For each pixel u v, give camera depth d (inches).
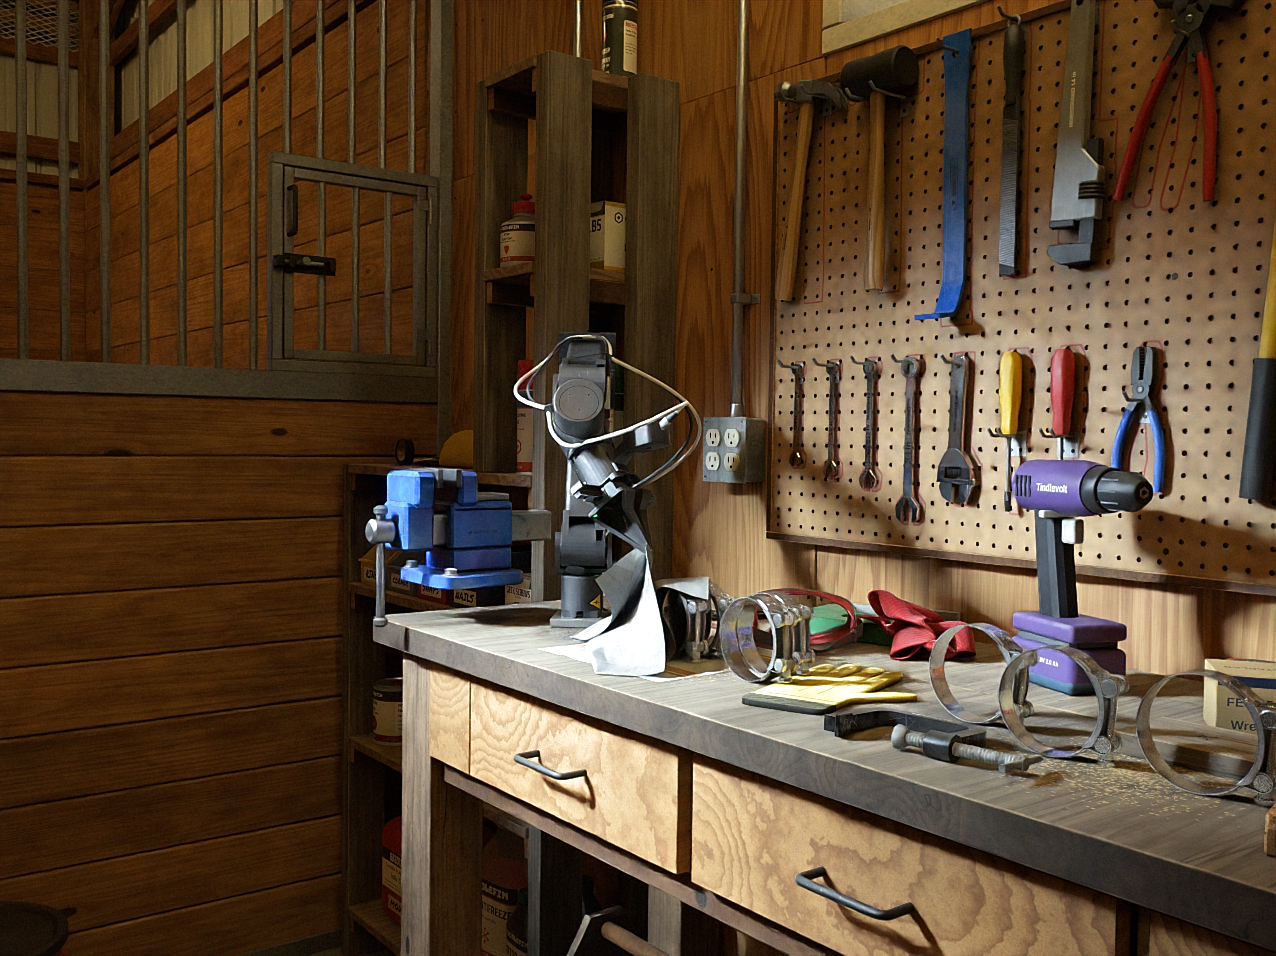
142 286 93.81
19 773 89.49
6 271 216.10
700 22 80.76
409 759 67.63
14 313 217.20
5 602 88.44
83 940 92.70
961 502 62.16
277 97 143.80
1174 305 53.38
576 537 64.67
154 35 210.08
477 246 83.42
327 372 103.12
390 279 106.56
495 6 102.42
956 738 39.06
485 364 83.03
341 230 129.19
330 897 105.10
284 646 101.59
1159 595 55.17
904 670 54.52
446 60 108.29
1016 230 59.22
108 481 92.48
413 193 107.44
